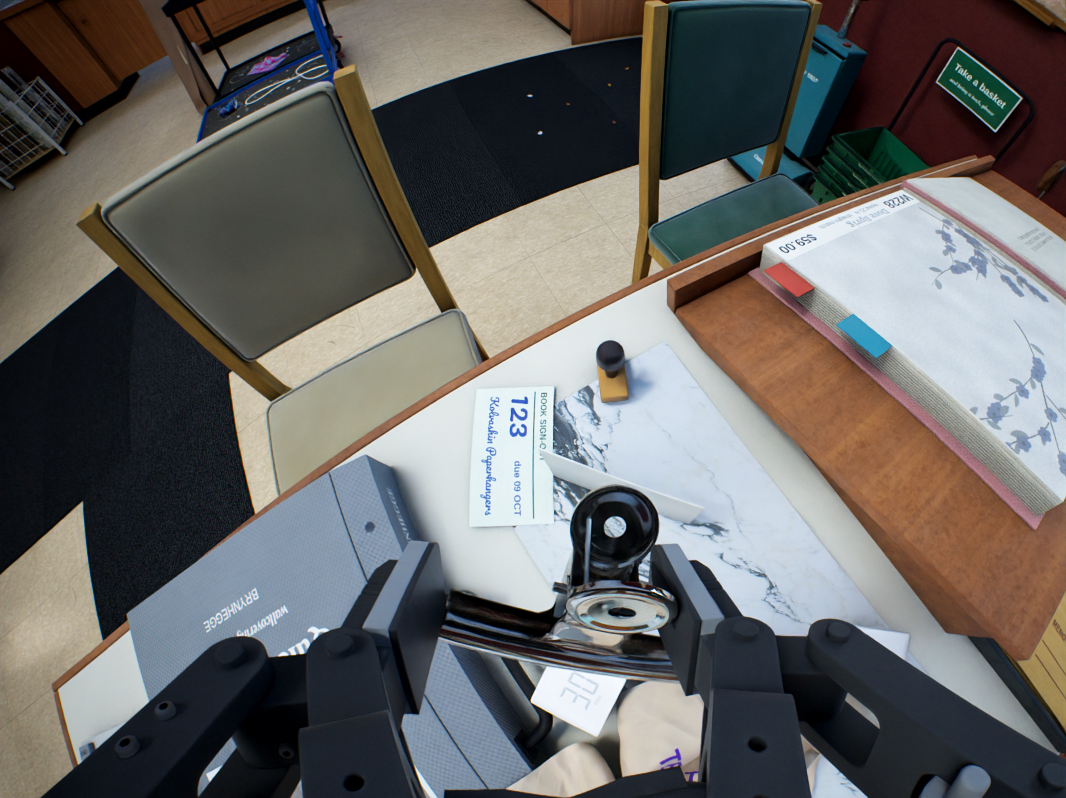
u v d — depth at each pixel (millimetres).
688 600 84
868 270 434
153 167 853
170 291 257
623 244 1386
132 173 788
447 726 204
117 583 410
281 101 249
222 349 368
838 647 72
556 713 226
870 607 366
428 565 76
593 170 1489
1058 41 832
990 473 348
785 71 746
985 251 496
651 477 364
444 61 1610
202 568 168
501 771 204
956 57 1047
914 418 379
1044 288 470
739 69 669
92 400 509
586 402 374
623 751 225
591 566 106
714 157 824
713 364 428
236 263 318
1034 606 283
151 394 646
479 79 1587
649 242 896
